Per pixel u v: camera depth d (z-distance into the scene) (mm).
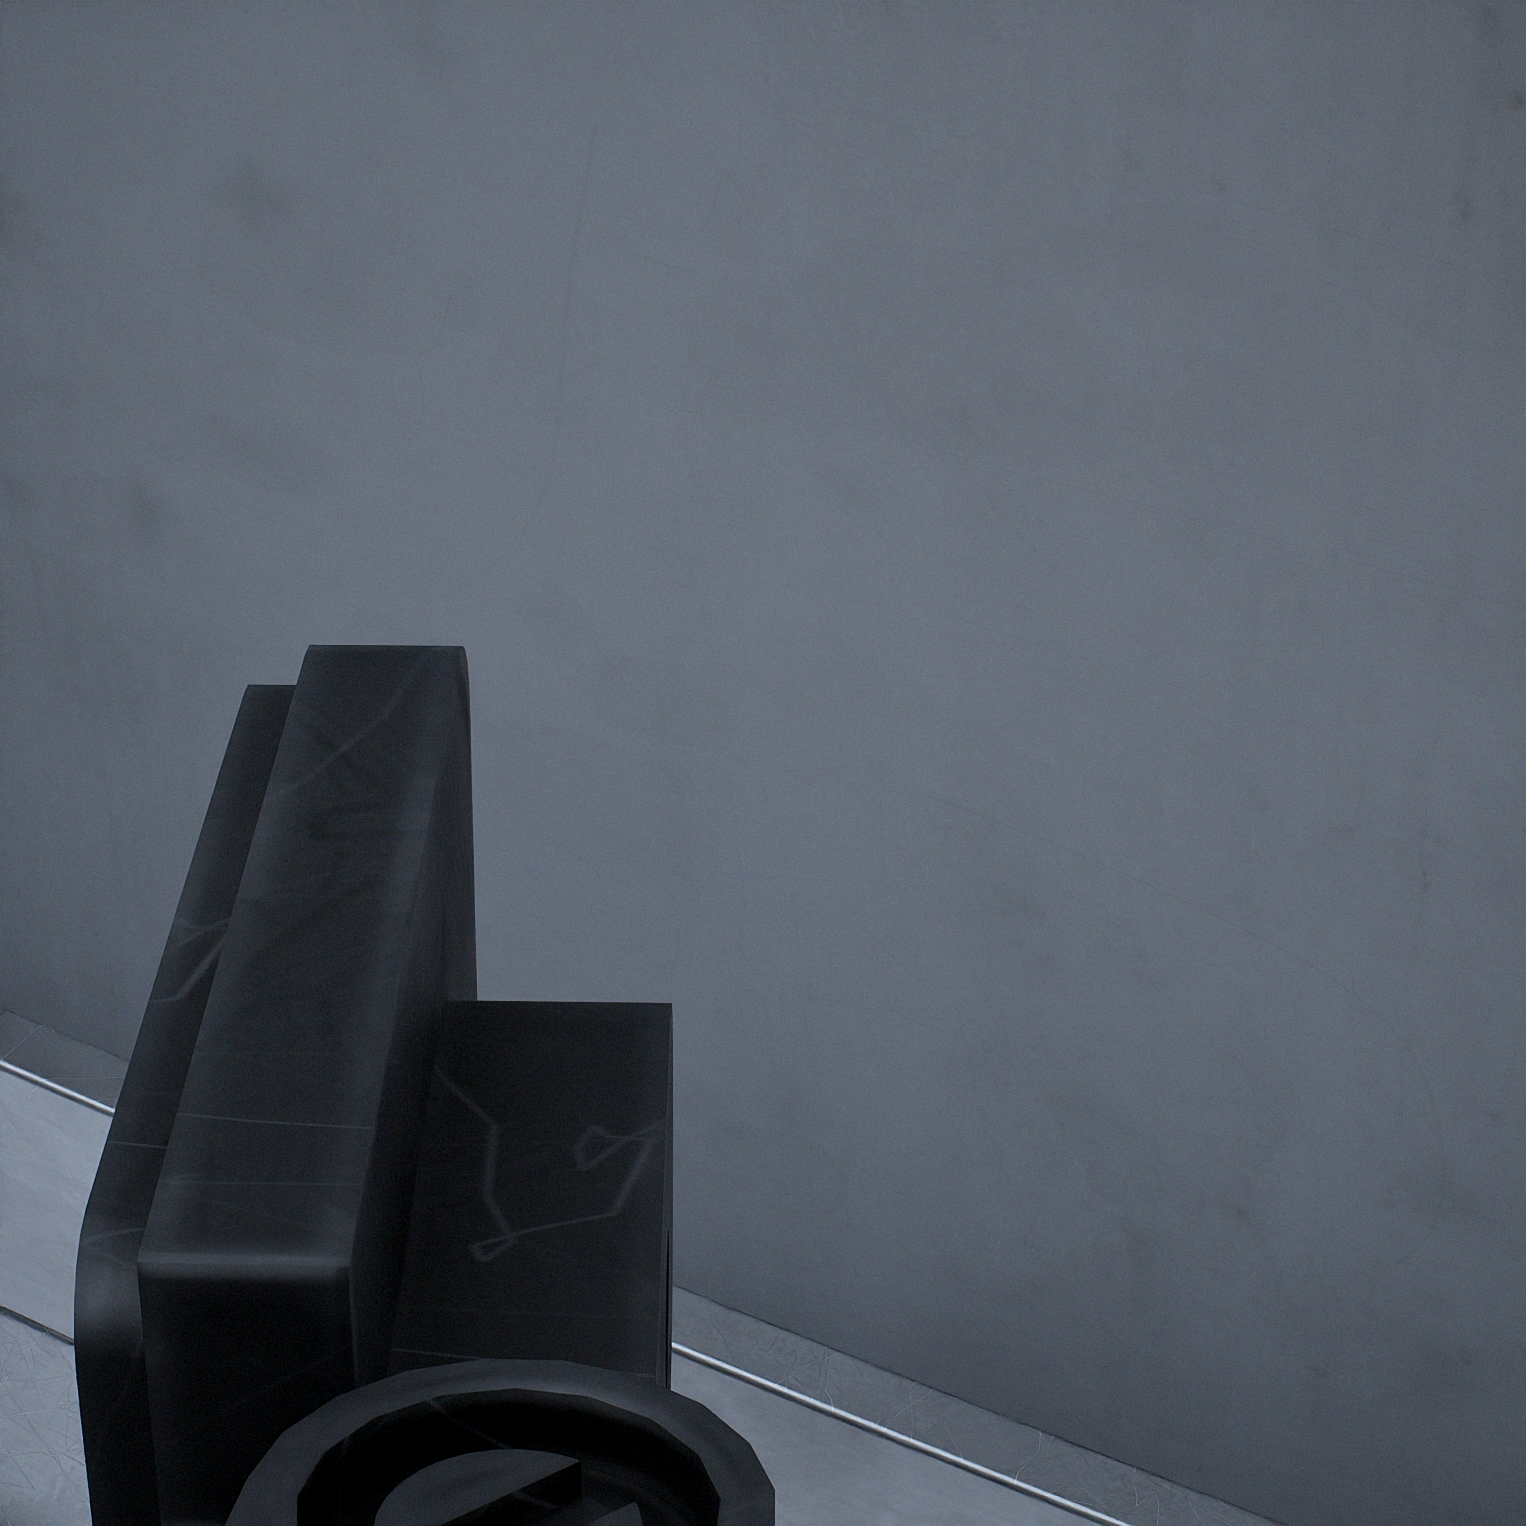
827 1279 757
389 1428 82
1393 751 605
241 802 108
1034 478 609
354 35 626
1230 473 589
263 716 114
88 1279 86
